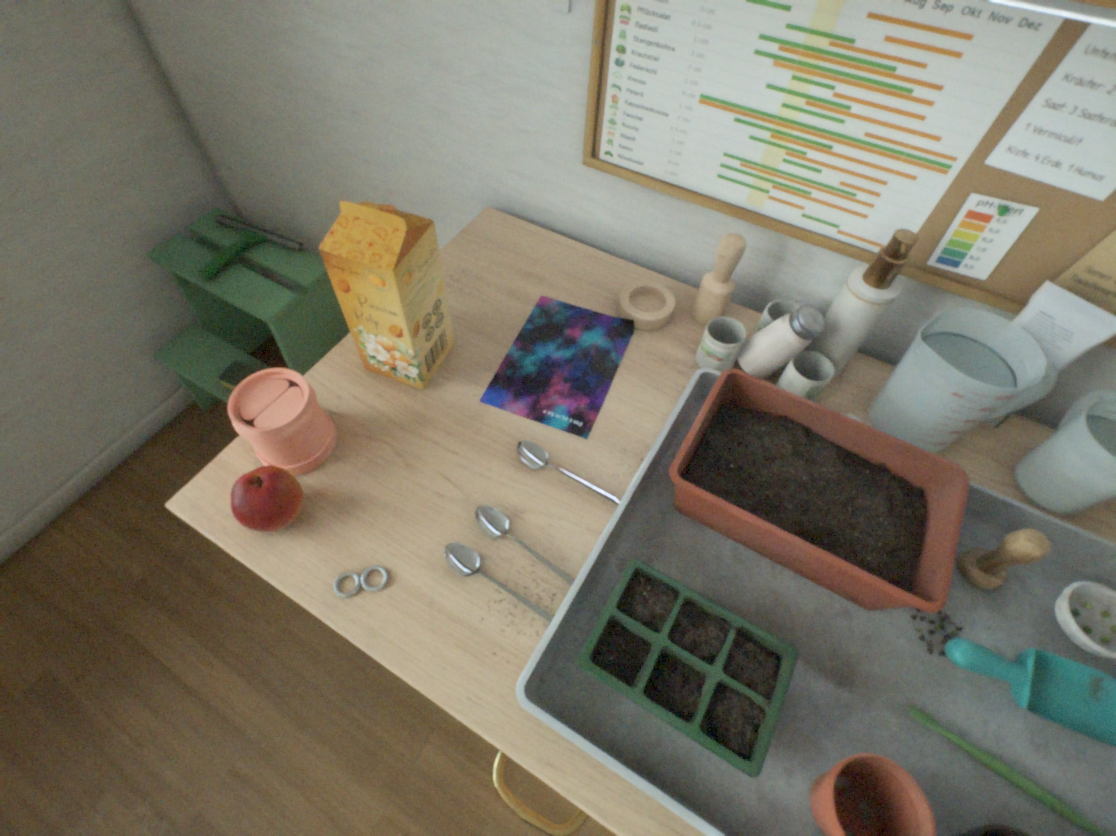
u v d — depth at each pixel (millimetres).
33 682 1204
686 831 464
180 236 1333
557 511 626
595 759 493
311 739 1148
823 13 530
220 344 1446
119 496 1453
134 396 1470
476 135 869
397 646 544
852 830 460
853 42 534
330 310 1369
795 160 638
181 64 1141
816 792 460
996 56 488
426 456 664
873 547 540
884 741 500
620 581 525
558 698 518
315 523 616
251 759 1128
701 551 598
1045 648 545
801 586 578
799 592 574
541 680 525
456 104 846
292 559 593
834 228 670
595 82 692
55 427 1330
